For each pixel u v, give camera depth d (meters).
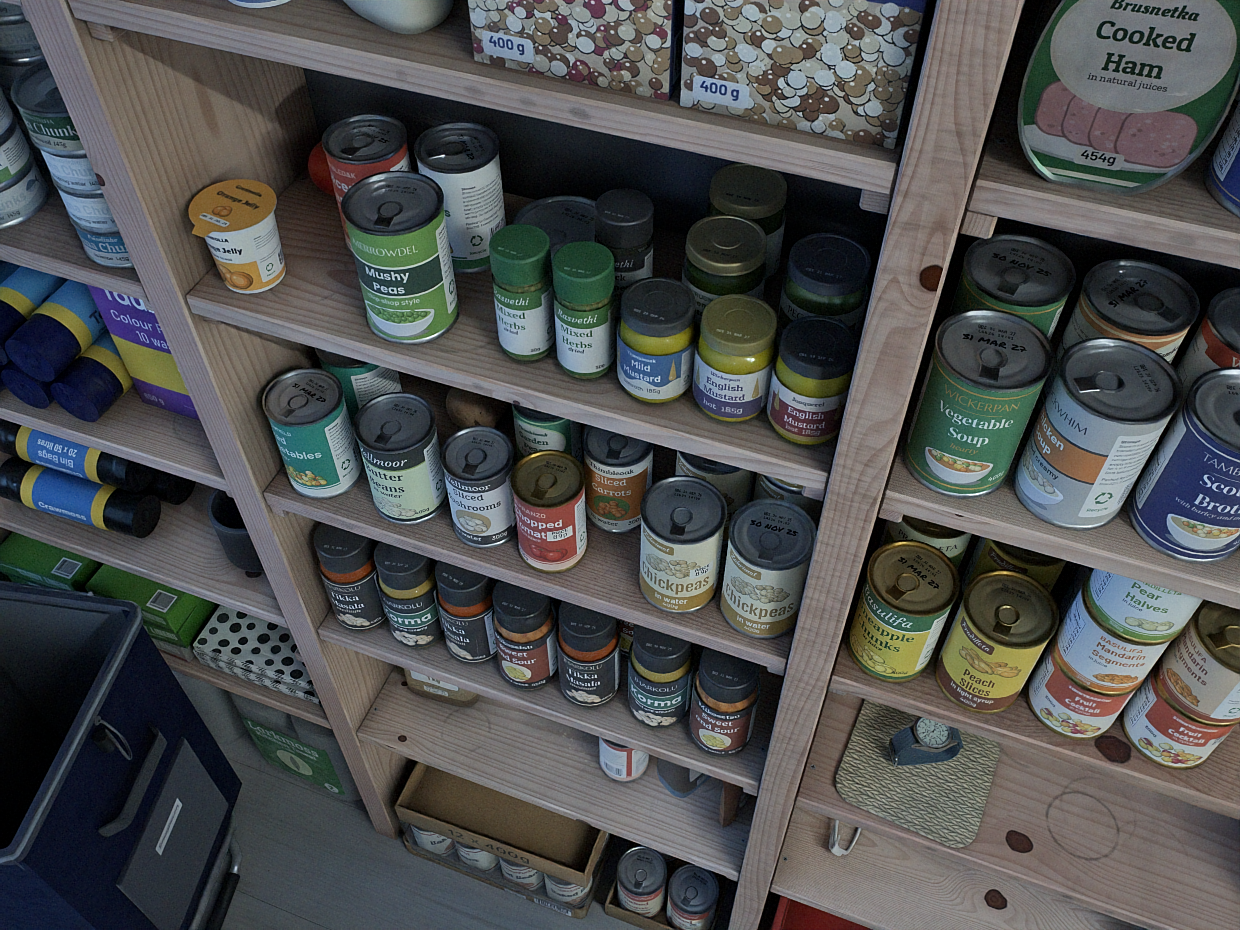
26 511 1.429
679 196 0.941
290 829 1.809
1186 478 0.701
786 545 0.940
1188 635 0.841
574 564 1.054
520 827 1.688
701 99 0.621
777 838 1.258
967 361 0.714
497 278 0.803
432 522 1.090
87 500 1.370
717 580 1.026
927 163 0.581
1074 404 0.692
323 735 1.671
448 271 0.857
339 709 1.462
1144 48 0.521
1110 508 0.746
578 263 0.781
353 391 1.102
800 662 0.974
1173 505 0.720
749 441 0.812
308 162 0.978
